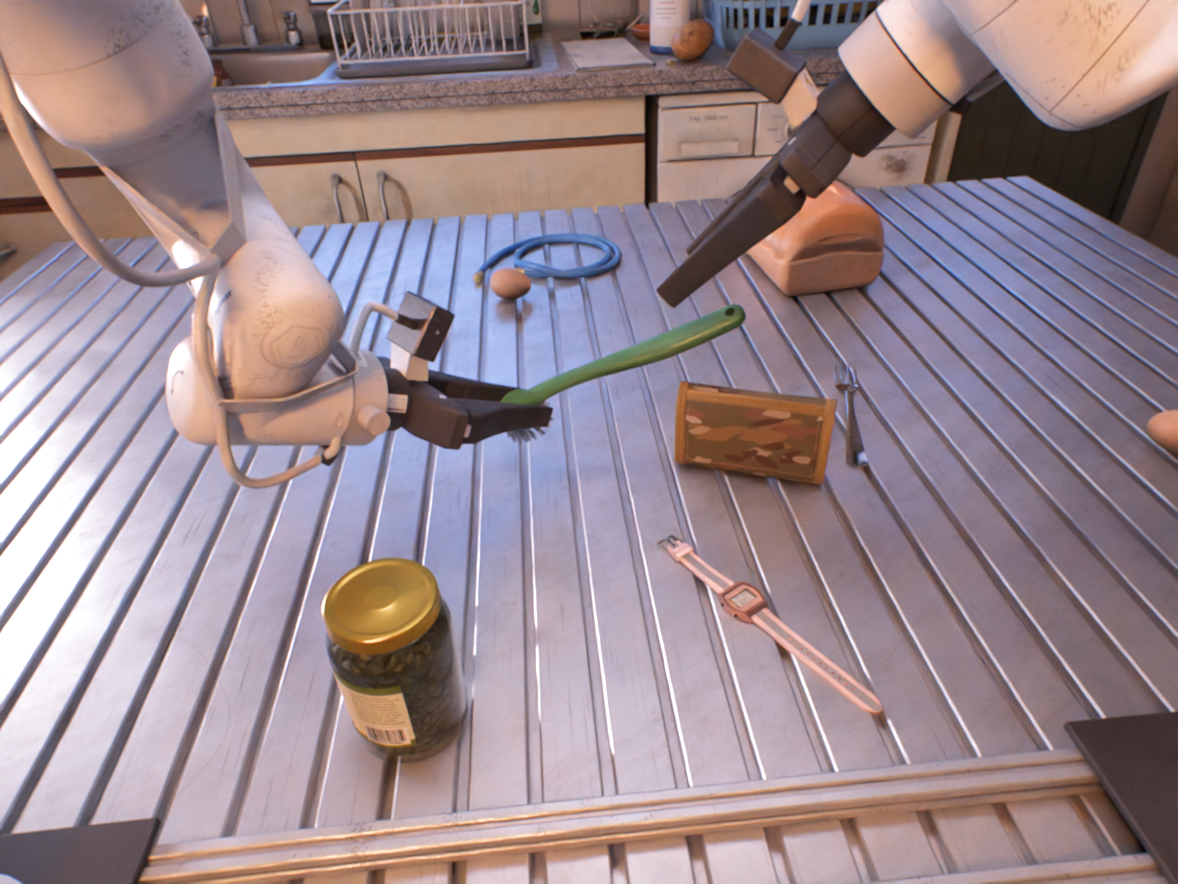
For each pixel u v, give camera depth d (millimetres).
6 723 555
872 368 904
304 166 1581
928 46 446
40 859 447
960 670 559
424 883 453
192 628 620
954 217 1284
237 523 722
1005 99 2194
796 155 475
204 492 762
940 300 1040
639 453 787
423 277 1200
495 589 641
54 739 549
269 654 595
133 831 458
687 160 1659
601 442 805
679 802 469
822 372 901
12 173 1541
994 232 1224
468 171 1615
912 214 1311
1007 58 387
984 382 885
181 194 488
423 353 603
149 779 514
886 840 463
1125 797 452
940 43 443
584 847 466
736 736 523
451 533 699
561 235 1264
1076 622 591
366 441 593
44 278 1219
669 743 534
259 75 1838
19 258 1639
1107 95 368
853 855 469
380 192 1584
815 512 703
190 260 487
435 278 1165
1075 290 1047
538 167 1623
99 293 1165
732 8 1571
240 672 582
